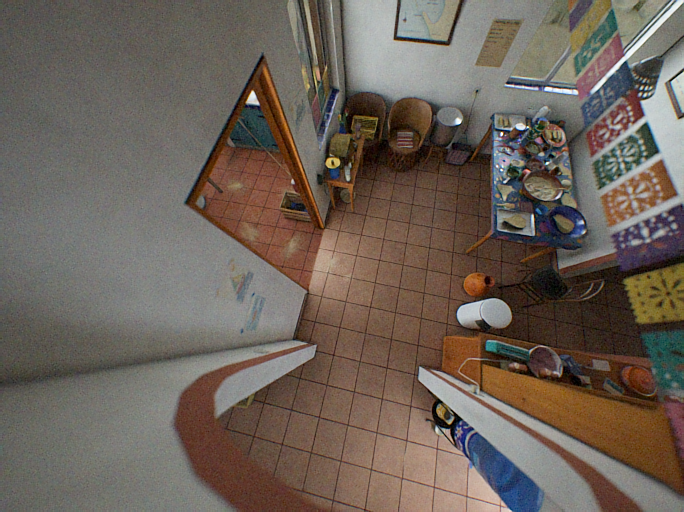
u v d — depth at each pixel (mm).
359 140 2763
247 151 3634
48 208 511
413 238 3073
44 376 555
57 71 488
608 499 528
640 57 2096
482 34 2158
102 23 544
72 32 499
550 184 2346
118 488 302
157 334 844
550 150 2585
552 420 1074
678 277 668
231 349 1352
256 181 3434
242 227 3174
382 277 2898
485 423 1175
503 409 1243
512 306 2749
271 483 365
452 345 2346
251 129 3222
